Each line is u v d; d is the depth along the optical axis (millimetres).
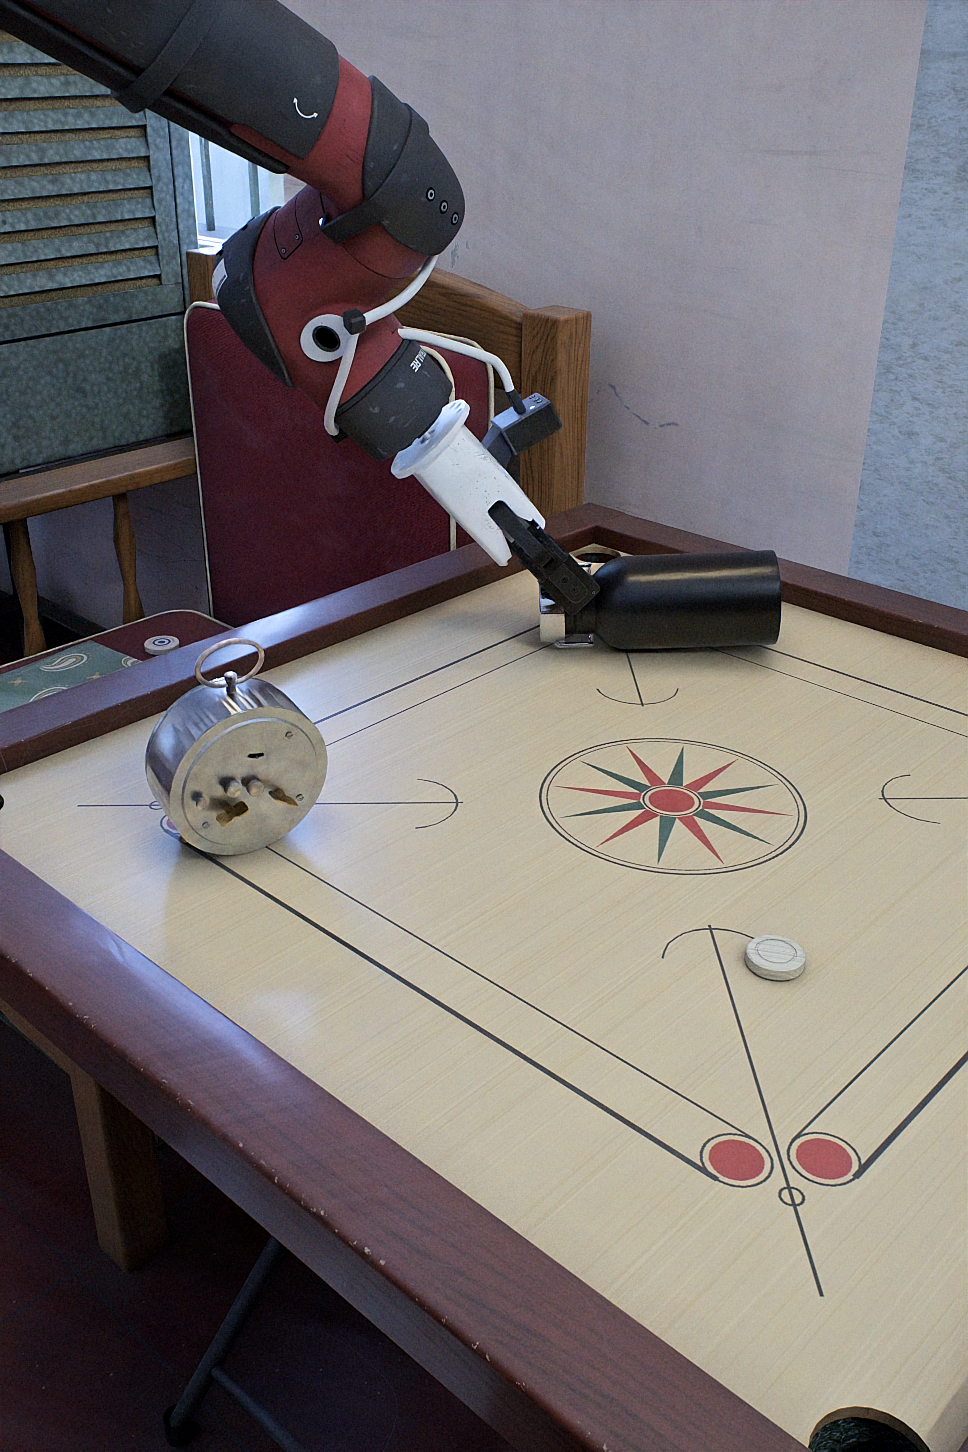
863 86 1104
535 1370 481
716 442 1317
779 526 1299
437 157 832
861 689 1015
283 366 933
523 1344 490
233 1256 1290
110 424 1696
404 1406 1151
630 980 706
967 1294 533
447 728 957
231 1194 596
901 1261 547
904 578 1225
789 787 885
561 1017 680
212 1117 591
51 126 1519
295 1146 576
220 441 1596
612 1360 484
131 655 1585
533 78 1325
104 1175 1221
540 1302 506
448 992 697
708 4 1173
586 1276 540
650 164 1266
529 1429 483
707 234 1248
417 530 1412
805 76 1135
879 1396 493
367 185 796
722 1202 574
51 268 1582
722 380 1289
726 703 994
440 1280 515
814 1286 536
